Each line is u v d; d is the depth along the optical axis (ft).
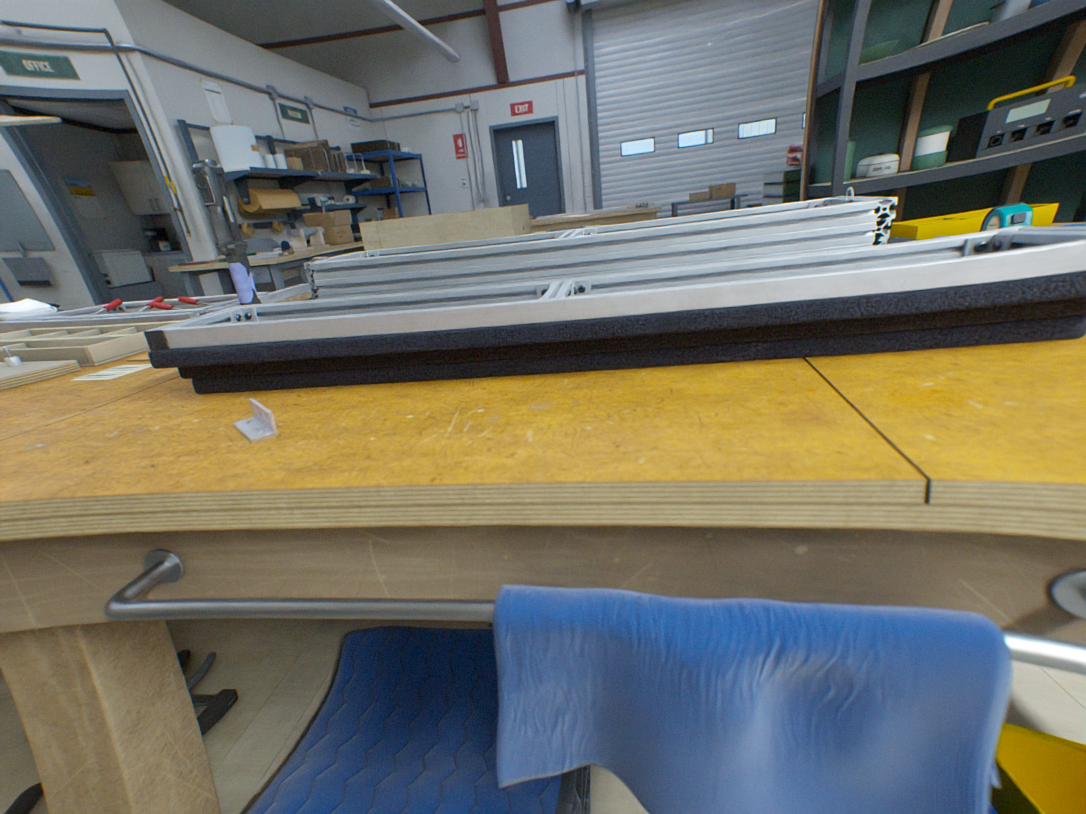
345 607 1.605
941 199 9.443
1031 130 8.191
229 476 1.698
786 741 1.470
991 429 1.452
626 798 2.879
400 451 1.723
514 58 23.596
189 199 15.176
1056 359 1.846
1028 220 3.521
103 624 2.396
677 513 1.393
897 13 8.821
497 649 1.520
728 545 1.581
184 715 2.762
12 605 2.114
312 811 2.746
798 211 2.480
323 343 2.295
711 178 23.624
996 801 2.680
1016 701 3.295
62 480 1.827
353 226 19.441
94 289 16.545
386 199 26.117
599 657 1.489
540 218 22.111
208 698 3.761
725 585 1.626
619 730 1.567
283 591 1.925
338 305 2.768
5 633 2.349
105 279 17.580
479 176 25.355
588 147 24.195
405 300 2.704
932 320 2.009
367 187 24.496
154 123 14.662
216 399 2.505
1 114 15.358
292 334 2.325
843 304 1.944
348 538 1.805
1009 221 3.540
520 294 2.631
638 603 1.443
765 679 1.394
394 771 2.926
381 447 1.771
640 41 22.588
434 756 2.995
